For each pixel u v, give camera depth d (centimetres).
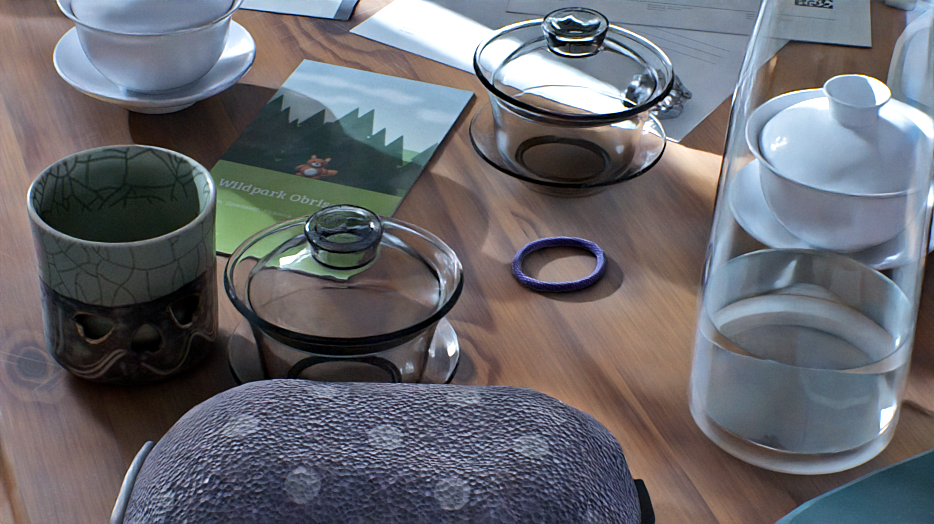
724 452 86.2
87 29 103.6
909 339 83.1
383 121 107.5
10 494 83.1
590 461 70.2
